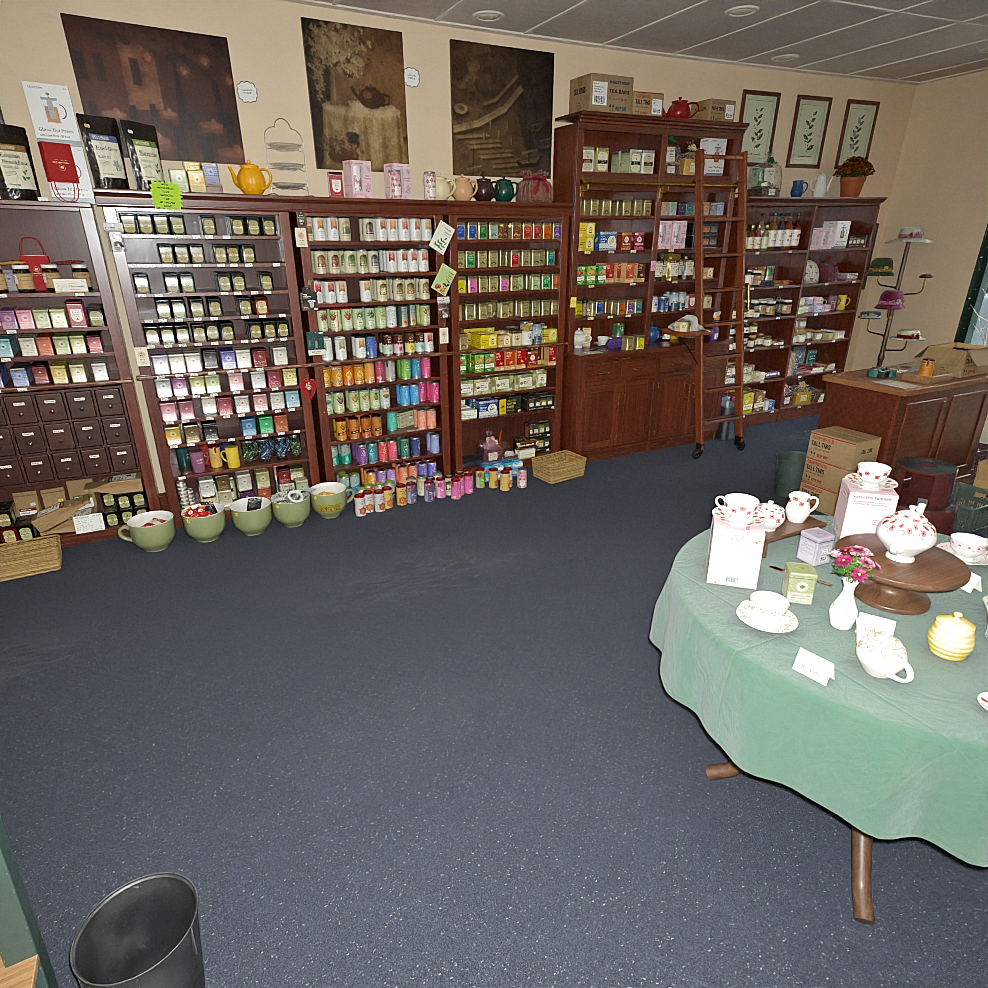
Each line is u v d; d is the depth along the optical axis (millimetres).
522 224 4400
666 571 3474
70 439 3574
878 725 1329
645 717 2431
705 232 5110
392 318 4201
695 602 1741
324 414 4169
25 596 3267
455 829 1981
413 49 4006
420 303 4289
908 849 1936
